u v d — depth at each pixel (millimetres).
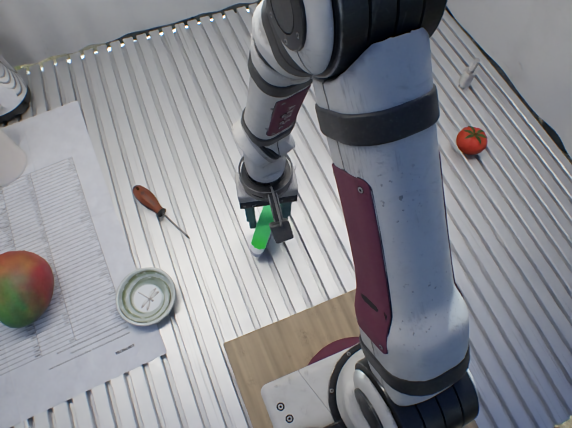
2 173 731
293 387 436
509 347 668
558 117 822
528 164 814
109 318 660
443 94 875
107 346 641
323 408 428
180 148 800
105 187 760
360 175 208
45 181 762
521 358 650
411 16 169
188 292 682
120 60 894
